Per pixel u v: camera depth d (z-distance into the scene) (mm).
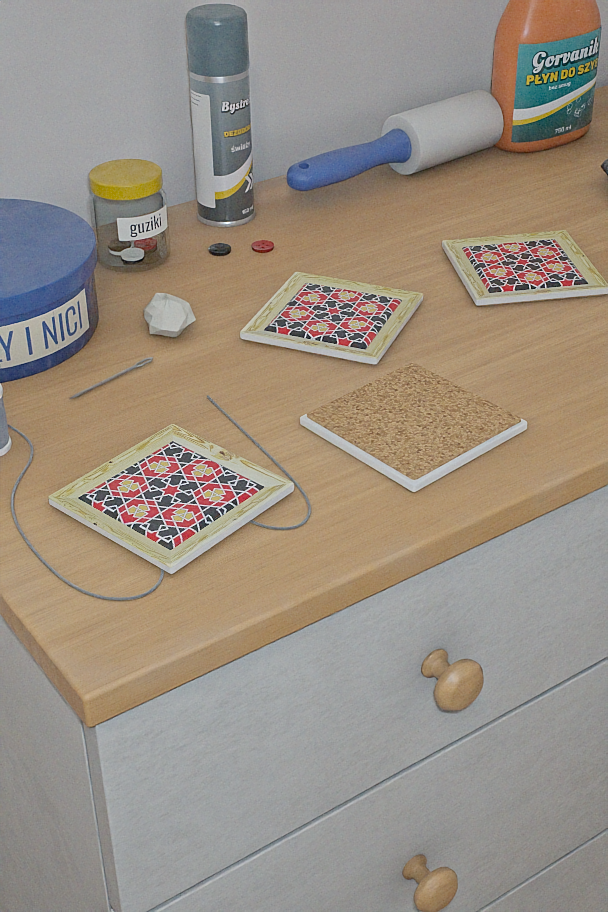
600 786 1015
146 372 890
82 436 827
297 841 815
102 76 1049
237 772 749
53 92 1032
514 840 975
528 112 1175
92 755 689
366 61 1191
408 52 1213
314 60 1158
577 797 1001
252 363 898
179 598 698
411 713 822
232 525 737
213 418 842
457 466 791
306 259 1029
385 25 1184
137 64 1062
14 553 731
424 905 882
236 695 718
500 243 1035
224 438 823
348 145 1223
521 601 835
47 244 910
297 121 1177
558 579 848
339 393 865
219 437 824
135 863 734
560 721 933
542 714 915
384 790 845
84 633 676
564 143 1214
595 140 1226
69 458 807
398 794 856
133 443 820
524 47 1143
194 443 807
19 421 842
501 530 771
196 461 789
